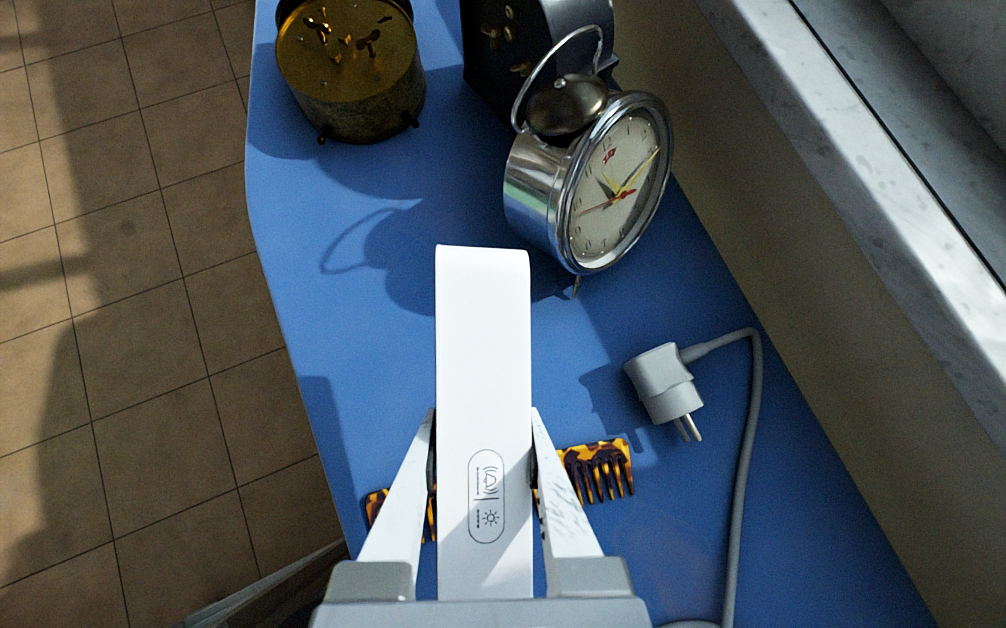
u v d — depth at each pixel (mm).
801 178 322
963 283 232
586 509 314
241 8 1531
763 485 320
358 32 358
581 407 332
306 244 362
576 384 337
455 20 424
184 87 1443
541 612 97
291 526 1111
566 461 316
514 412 163
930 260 235
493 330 162
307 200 372
